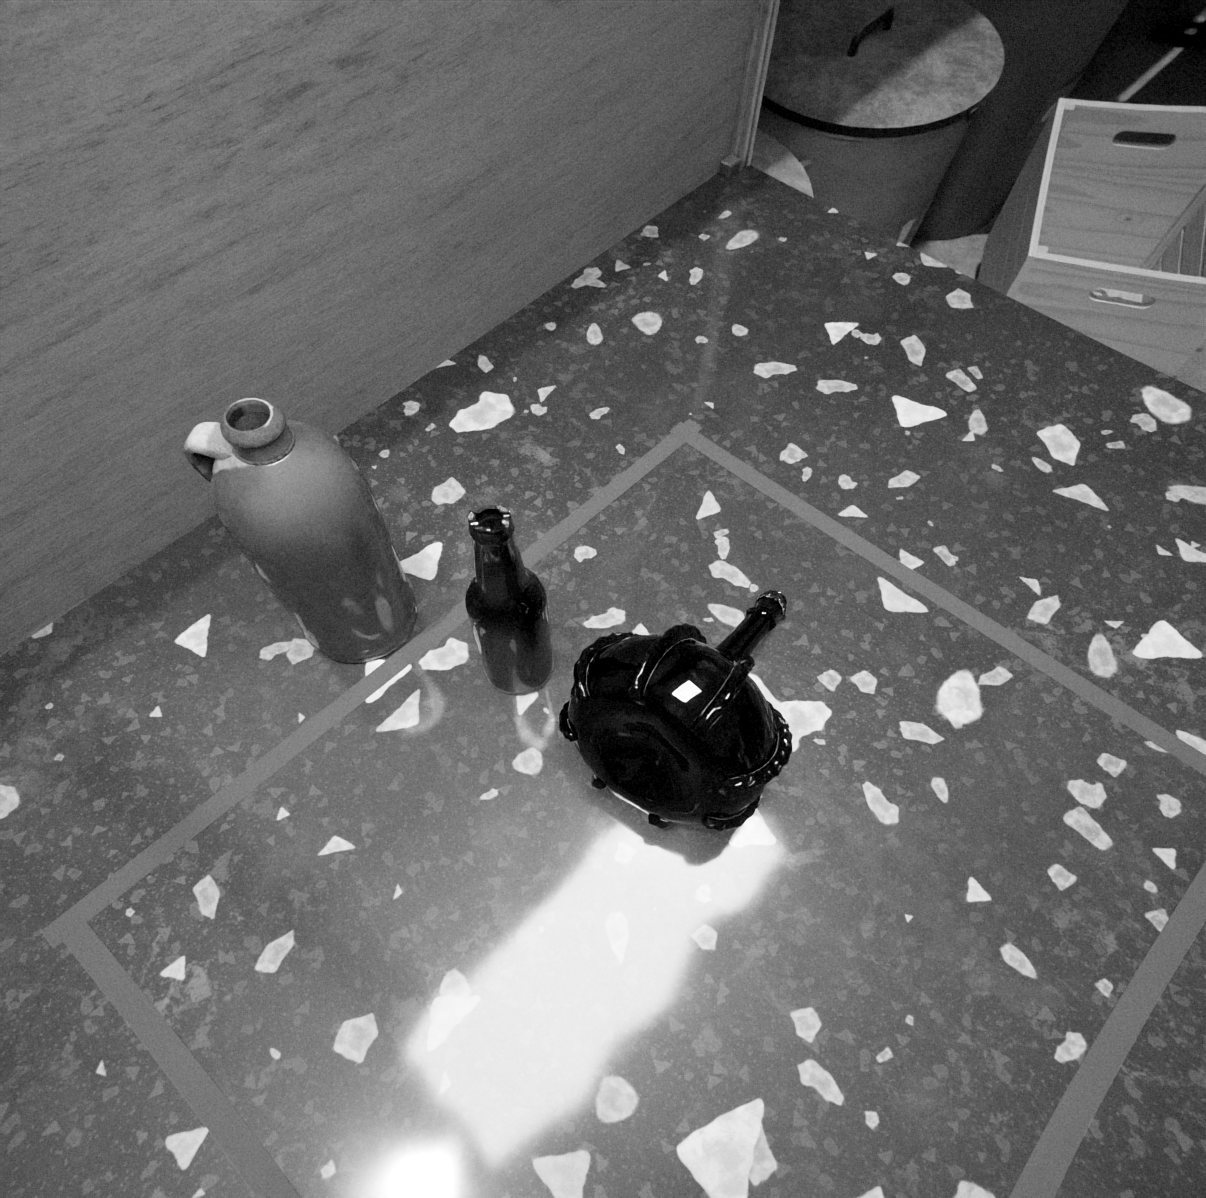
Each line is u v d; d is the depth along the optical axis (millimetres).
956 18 1677
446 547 811
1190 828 681
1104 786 697
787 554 807
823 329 953
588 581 793
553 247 942
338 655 736
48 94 522
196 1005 618
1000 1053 604
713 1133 579
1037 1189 569
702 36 903
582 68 807
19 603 732
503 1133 579
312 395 820
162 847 672
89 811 686
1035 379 916
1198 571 798
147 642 760
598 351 938
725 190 1071
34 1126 586
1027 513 830
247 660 752
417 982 625
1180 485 846
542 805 688
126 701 733
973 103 1565
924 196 1749
